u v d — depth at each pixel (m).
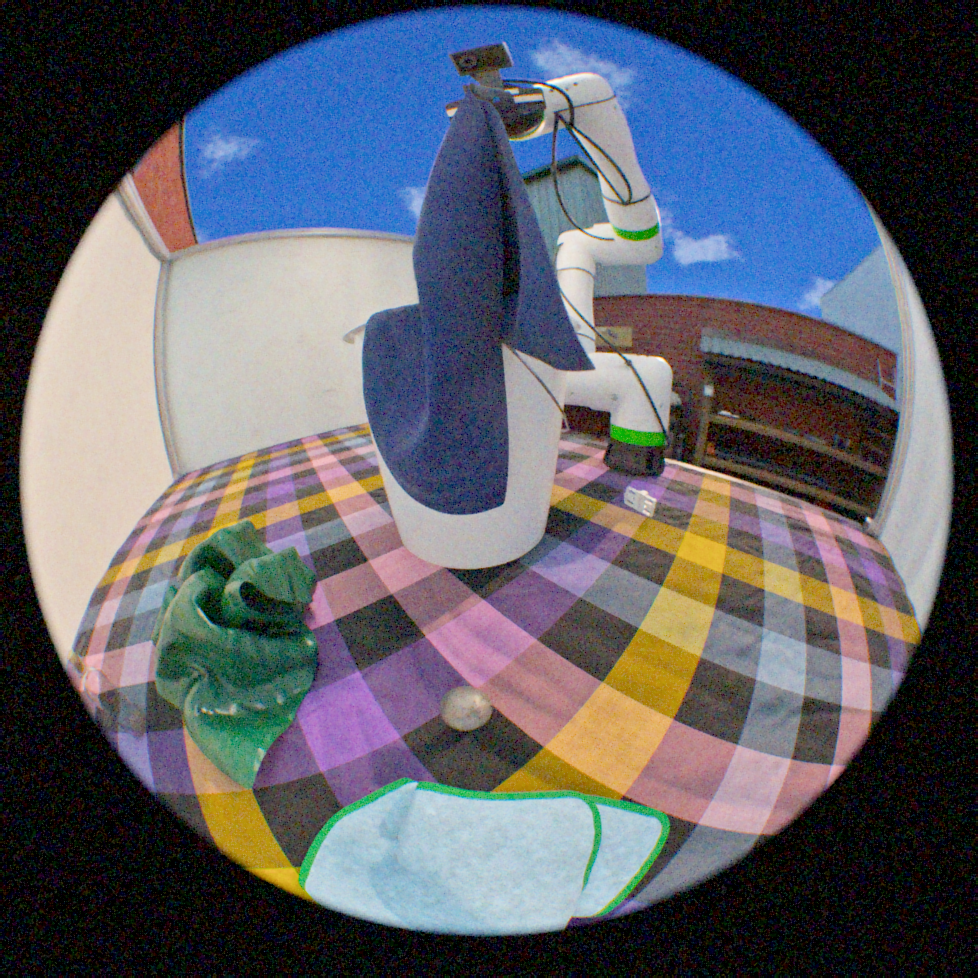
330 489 0.506
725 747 0.063
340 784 0.071
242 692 0.103
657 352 2.622
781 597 0.163
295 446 0.876
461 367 0.141
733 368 1.519
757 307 1.524
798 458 1.618
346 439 0.913
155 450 0.456
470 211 0.110
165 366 0.479
